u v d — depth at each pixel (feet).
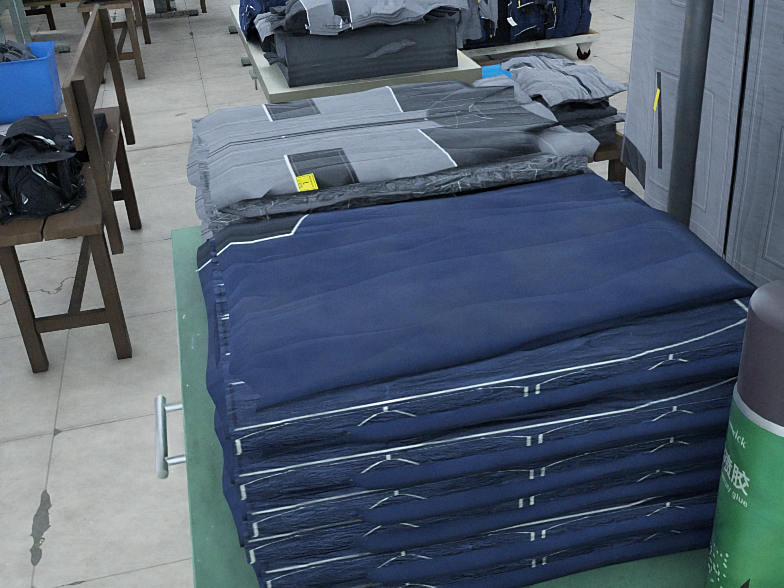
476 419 1.708
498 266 2.085
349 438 1.748
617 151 8.520
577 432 1.765
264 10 8.381
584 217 2.298
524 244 2.183
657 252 2.100
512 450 1.751
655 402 1.790
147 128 14.795
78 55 8.052
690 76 3.660
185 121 15.006
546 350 1.810
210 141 3.023
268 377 1.764
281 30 7.352
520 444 1.752
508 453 1.747
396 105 3.169
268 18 7.581
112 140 9.644
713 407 1.802
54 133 8.233
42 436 7.564
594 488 1.882
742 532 1.504
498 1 16.034
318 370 1.763
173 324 9.086
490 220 2.304
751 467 1.442
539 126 2.867
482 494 1.787
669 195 3.948
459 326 1.854
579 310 1.886
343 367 1.764
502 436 1.734
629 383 1.766
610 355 1.781
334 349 1.803
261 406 1.690
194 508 2.201
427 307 1.925
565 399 1.743
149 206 11.853
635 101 4.915
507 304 1.924
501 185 2.718
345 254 2.193
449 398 1.706
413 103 3.182
